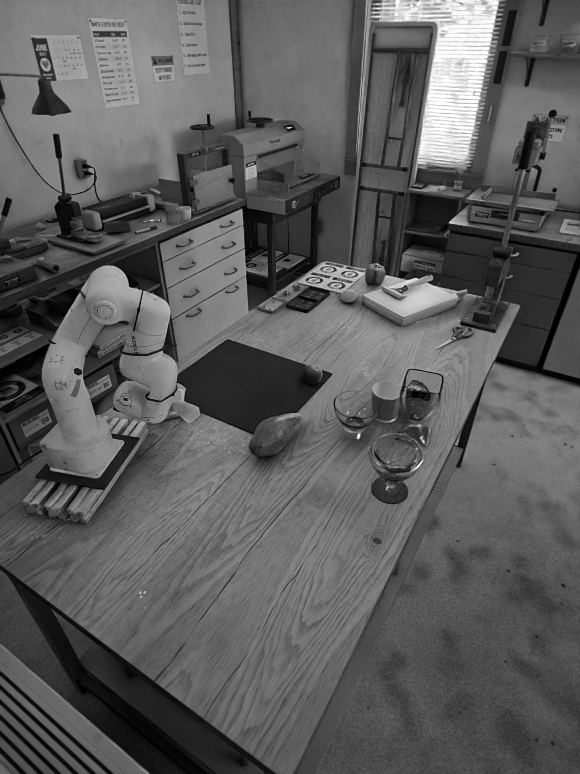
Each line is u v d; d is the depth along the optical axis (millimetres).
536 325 2905
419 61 3099
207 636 875
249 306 3874
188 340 3104
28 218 2698
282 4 3369
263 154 3261
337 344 1699
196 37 3312
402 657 1690
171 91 3272
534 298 2833
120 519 1086
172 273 2789
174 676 820
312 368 1471
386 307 1838
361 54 3255
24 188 2629
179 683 811
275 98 3735
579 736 1500
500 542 2073
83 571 981
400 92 3241
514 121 3019
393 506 1116
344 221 3957
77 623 896
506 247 1708
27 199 2661
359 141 3504
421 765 1440
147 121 3180
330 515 1095
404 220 3453
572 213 3011
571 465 2443
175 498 1135
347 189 3806
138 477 1189
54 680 1630
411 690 1605
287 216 3436
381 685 1617
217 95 3648
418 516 1101
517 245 2735
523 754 1462
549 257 2681
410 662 1676
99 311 935
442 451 1263
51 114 2162
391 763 1444
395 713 1551
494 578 1935
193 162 3647
